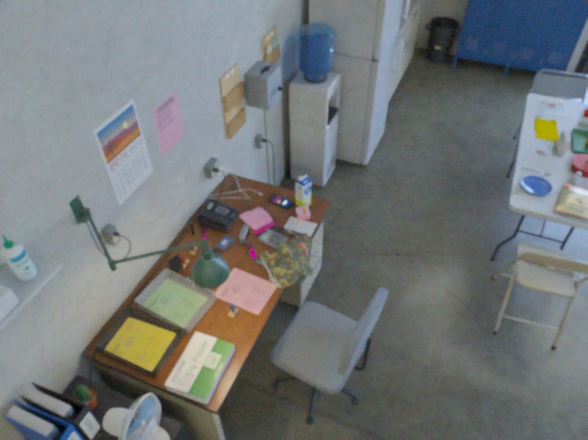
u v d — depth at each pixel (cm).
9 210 179.2
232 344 238.9
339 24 376.4
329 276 370.3
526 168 343.0
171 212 285.2
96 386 237.7
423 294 358.2
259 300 263.4
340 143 452.1
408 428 289.6
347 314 346.2
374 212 419.2
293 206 315.4
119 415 195.5
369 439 285.2
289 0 356.9
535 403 300.1
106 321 254.9
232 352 239.5
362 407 298.7
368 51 381.7
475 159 470.5
